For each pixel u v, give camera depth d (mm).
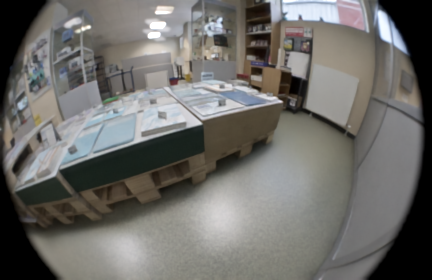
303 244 346
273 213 561
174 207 618
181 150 571
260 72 2080
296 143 1138
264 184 751
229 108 709
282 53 1950
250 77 2016
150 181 565
